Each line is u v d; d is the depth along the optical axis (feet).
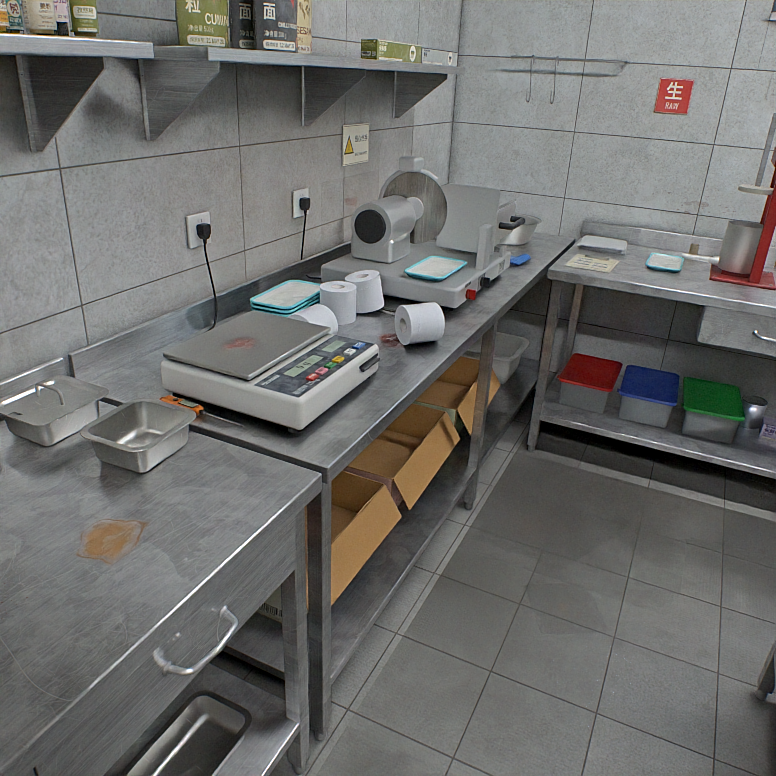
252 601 3.661
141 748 4.510
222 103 5.647
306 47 5.563
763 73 8.434
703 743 5.437
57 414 4.001
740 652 6.354
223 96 5.638
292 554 3.978
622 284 8.083
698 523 8.242
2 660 2.601
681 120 9.065
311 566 4.522
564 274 8.357
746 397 9.273
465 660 6.158
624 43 9.013
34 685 2.504
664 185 9.478
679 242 9.601
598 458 9.582
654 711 5.713
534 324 11.181
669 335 10.253
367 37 7.548
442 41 9.437
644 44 8.911
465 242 7.350
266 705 4.880
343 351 4.941
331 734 5.400
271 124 6.329
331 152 7.429
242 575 3.498
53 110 3.973
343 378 4.670
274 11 4.746
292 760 4.997
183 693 4.936
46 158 4.264
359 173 8.127
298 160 6.881
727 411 8.721
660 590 7.116
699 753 5.355
